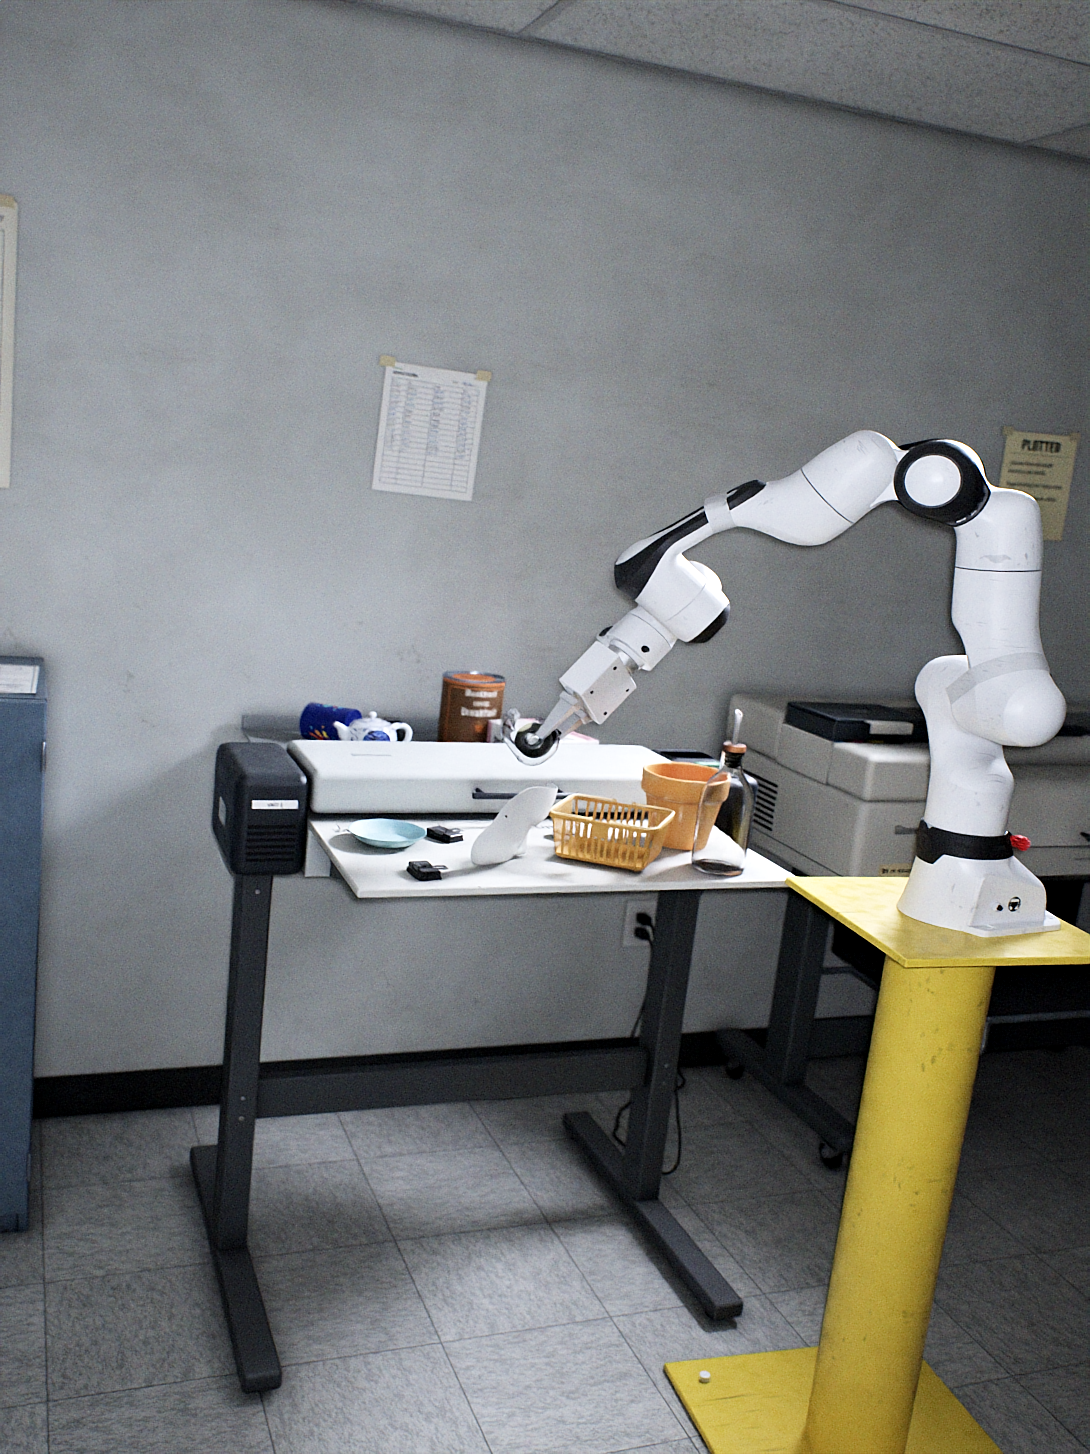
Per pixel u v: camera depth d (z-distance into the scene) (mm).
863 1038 3185
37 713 2218
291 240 2617
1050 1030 2758
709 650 3141
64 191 2462
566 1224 2625
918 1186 1909
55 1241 2415
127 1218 2506
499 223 2749
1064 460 3364
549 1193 2732
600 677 1973
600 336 2877
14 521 2559
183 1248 2430
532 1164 2840
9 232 2444
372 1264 2436
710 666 3151
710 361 2978
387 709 2901
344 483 2759
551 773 2275
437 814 2246
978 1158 3053
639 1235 2611
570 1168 2839
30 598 2600
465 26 2632
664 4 2419
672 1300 2413
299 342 2665
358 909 2982
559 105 2737
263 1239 2481
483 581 2910
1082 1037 2794
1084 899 3725
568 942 3187
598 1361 2228
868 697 3325
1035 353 3267
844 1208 2000
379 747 2345
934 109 2899
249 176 2565
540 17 2540
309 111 2575
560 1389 2151
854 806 2664
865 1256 1952
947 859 1840
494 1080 2499
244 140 2547
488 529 2888
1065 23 2326
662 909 2574
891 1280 1940
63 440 2556
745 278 2962
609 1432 2065
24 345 2496
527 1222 2620
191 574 2694
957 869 1835
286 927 2933
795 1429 2093
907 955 1713
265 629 2770
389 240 2681
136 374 2575
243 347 2631
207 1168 2618
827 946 3454
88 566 2623
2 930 2278
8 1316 2200
